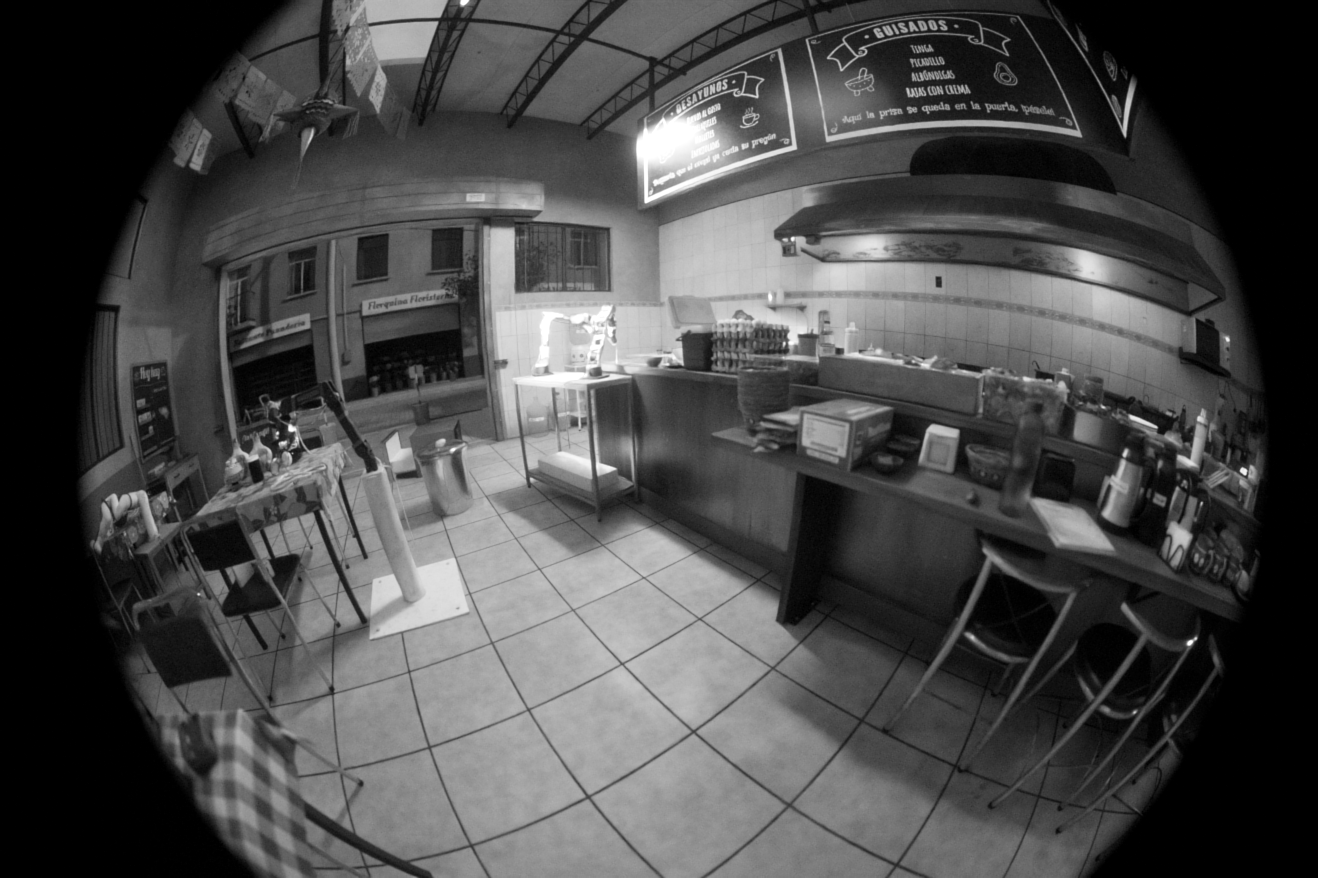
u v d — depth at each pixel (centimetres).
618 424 263.2
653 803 72.4
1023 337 198.7
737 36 189.3
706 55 209.0
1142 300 91.9
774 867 49.2
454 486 236.5
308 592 135.0
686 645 136.0
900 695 98.0
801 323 367.2
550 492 280.6
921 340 274.1
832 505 144.2
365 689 92.1
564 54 191.4
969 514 71.5
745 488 183.1
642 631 144.1
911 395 110.3
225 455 191.6
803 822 61.7
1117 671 26.0
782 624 143.9
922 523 115.9
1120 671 24.9
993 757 58.8
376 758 65.9
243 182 111.6
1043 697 59.0
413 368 511.8
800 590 145.2
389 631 124.8
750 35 171.3
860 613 142.5
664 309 527.6
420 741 79.3
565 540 213.9
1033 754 50.3
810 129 149.0
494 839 53.4
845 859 46.5
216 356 160.9
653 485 245.7
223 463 190.2
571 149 373.1
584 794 73.9
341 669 96.6
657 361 221.8
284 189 162.2
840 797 66.9
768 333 172.9
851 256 301.3
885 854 43.7
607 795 74.3
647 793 75.6
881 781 68.2
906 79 93.7
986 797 46.3
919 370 105.9
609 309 248.1
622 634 142.2
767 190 346.4
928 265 247.5
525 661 124.3
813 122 145.6
